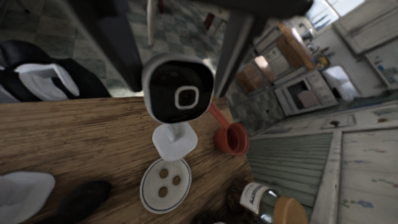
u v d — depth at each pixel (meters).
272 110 2.199
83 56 0.838
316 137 0.712
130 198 0.165
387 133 0.476
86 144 0.162
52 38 0.769
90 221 0.136
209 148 0.272
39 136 0.139
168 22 1.539
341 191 0.281
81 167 0.150
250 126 1.623
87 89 0.652
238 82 1.859
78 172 0.147
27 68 0.432
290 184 0.364
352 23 1.576
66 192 0.135
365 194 0.249
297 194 0.314
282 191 0.345
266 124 1.880
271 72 1.677
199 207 0.211
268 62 2.576
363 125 0.621
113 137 0.183
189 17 1.885
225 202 0.241
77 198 0.109
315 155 0.495
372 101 1.051
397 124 0.492
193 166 0.235
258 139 1.205
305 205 0.272
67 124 0.158
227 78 0.069
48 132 0.145
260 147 0.892
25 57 0.435
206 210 0.215
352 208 0.230
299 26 2.326
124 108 0.208
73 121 0.163
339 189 0.289
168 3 1.720
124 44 0.057
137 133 0.204
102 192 0.135
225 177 0.265
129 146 0.190
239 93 1.793
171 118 0.086
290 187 0.350
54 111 0.156
